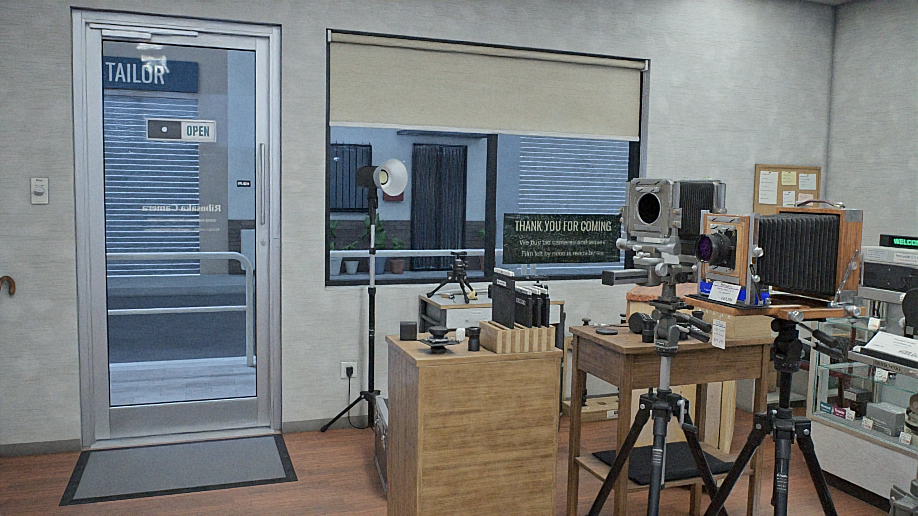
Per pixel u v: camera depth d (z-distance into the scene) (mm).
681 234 1994
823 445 3234
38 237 3326
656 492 1983
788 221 1761
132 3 3372
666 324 2070
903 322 1513
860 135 4644
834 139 4838
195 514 2828
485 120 4086
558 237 4377
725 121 4581
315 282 3786
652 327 2386
